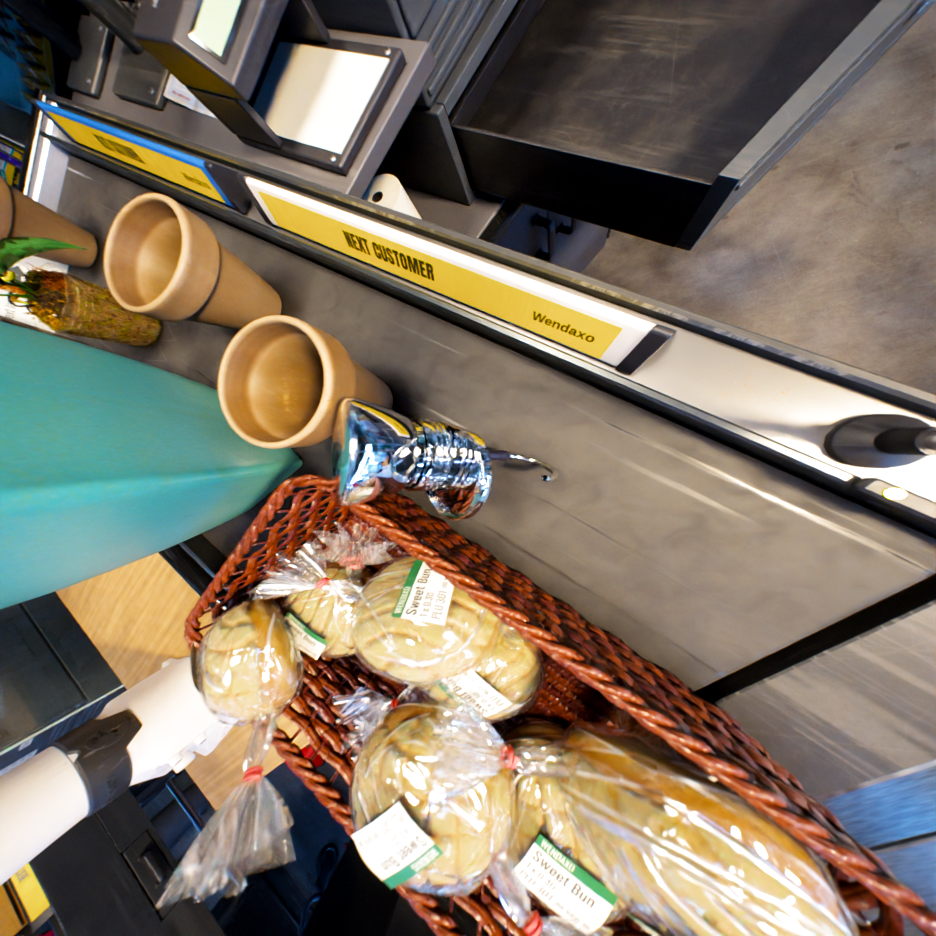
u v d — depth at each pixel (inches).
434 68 10.38
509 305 7.71
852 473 5.93
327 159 10.20
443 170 14.20
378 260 9.23
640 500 8.09
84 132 13.50
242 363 8.34
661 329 5.97
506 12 10.50
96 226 16.31
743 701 7.70
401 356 10.31
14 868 11.13
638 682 6.46
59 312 12.18
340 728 9.97
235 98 9.26
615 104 12.59
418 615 6.66
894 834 6.88
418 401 10.23
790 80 10.69
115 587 21.62
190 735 15.93
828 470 6.00
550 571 9.14
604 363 7.73
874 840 7.01
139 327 14.29
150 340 15.07
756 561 7.31
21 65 17.87
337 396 6.80
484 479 5.09
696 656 7.96
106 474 5.88
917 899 4.27
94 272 16.80
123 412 7.37
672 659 8.17
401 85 9.43
